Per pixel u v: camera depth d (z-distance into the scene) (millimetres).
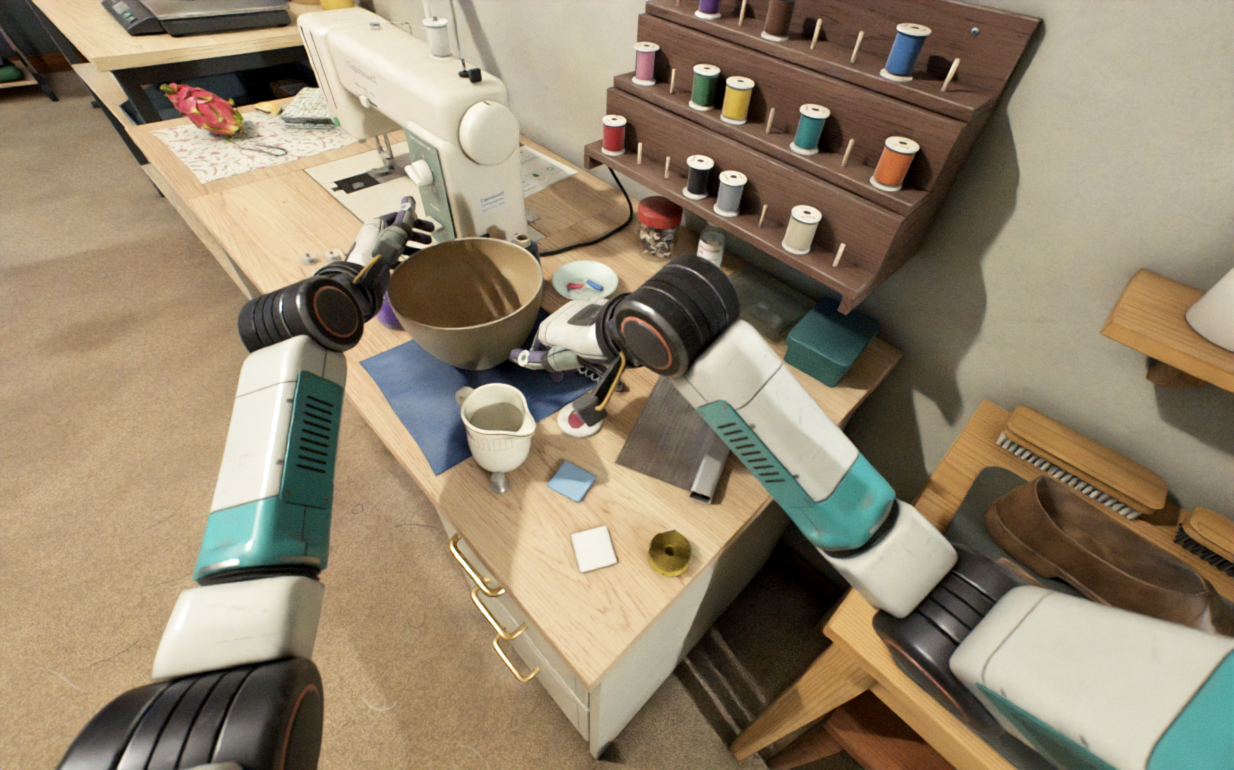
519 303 736
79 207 2143
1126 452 646
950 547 384
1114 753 218
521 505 575
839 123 599
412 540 1297
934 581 379
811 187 602
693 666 1147
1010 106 560
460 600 1208
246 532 356
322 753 1004
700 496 597
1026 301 640
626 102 736
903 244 614
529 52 1052
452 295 733
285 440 389
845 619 505
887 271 632
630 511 579
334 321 454
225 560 347
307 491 392
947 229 664
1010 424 641
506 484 583
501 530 554
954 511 595
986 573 370
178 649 314
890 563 376
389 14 1357
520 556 536
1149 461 633
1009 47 527
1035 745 298
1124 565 537
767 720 811
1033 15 515
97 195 2209
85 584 1183
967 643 329
